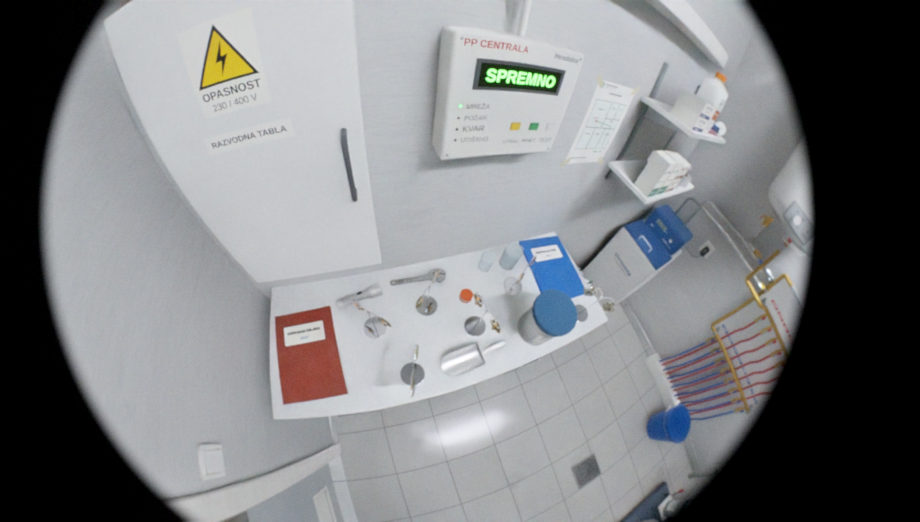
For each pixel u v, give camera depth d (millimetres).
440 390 624
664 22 367
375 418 1147
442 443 1066
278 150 330
